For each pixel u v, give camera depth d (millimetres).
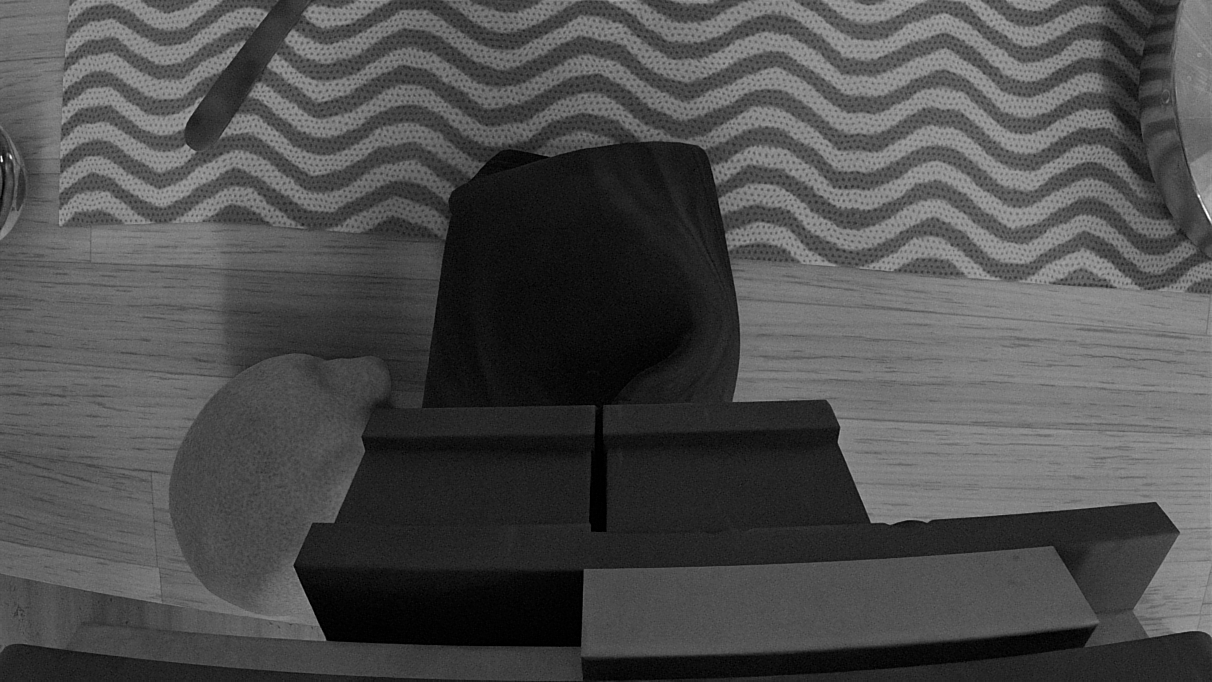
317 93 242
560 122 242
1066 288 245
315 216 247
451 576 55
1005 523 56
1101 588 56
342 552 56
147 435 259
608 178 202
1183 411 249
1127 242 241
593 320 175
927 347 248
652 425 72
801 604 50
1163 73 203
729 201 243
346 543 57
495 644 60
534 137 243
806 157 241
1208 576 256
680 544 56
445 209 246
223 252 251
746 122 240
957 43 235
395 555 56
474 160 244
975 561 52
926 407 251
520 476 69
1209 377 247
